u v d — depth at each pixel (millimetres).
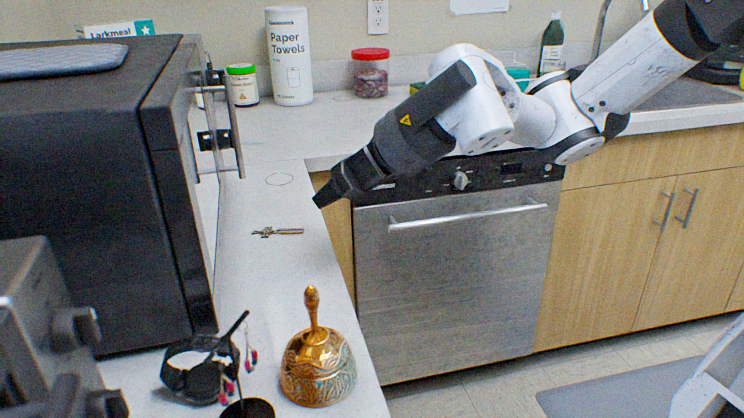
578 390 1643
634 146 1373
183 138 511
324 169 1152
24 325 310
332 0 1562
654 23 614
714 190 1527
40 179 458
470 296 1461
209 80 852
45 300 345
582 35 1824
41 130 439
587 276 1567
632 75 651
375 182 647
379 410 501
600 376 1707
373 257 1312
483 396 1642
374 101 1541
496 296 1487
